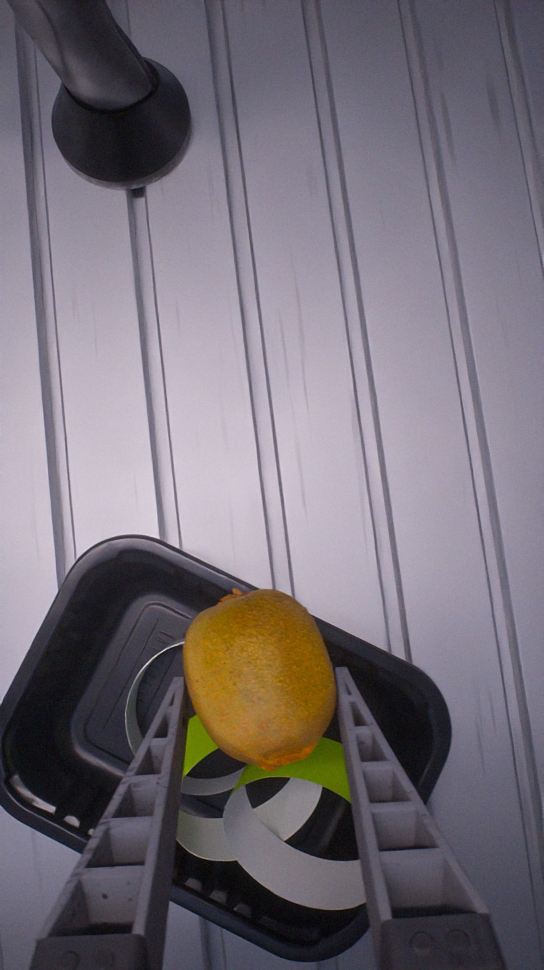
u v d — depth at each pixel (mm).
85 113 356
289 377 381
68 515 385
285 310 385
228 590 323
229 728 219
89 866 173
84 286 387
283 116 398
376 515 384
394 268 387
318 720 223
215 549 370
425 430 377
